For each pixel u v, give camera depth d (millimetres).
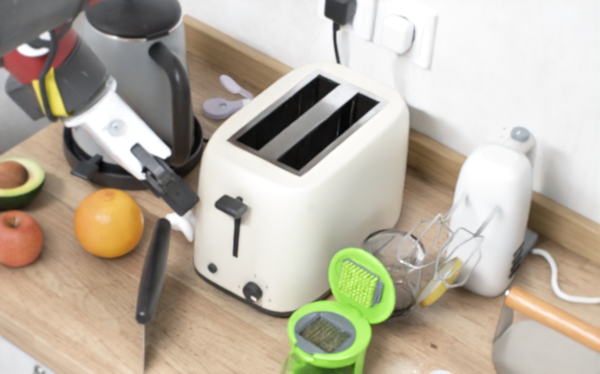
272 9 2272
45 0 1574
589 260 2102
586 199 2086
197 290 2015
